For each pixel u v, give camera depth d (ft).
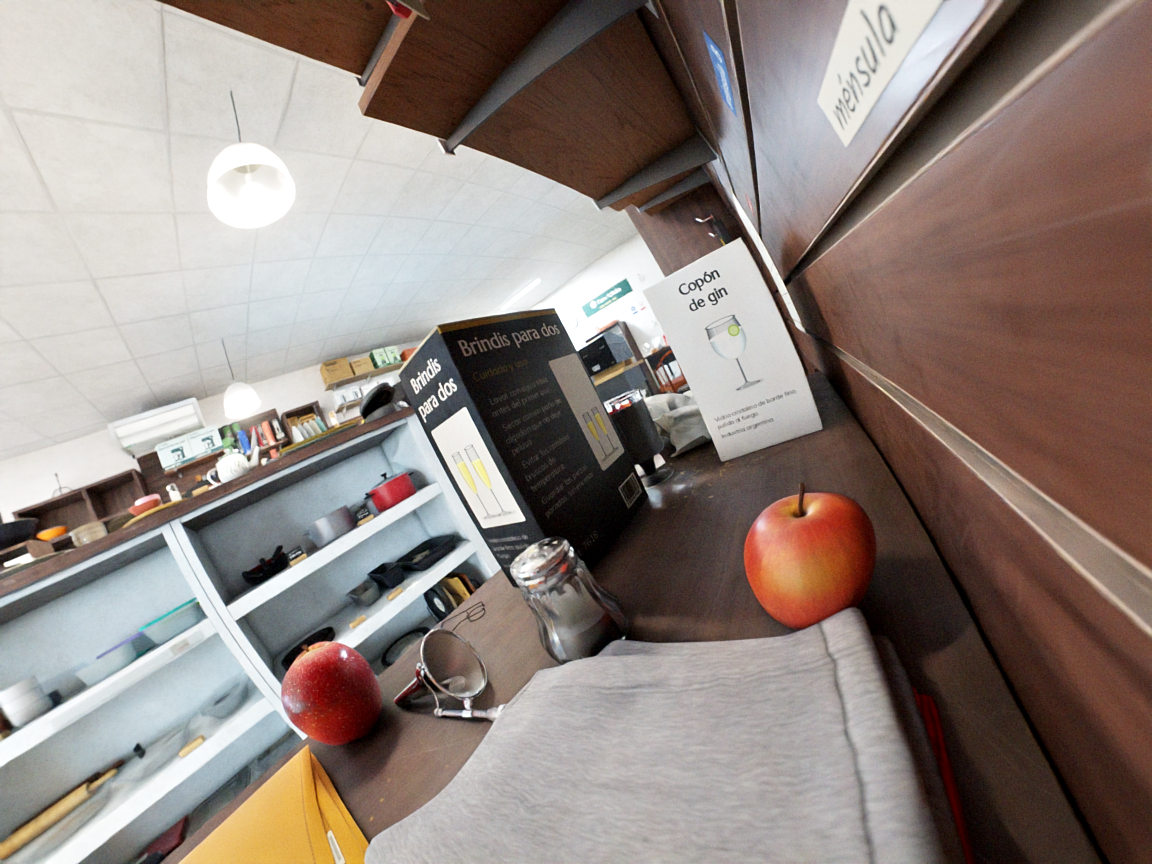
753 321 1.061
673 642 0.565
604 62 0.702
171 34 1.830
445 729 0.540
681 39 0.467
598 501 1.124
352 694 0.558
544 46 0.552
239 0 0.380
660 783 0.245
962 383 0.221
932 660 0.252
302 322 10.892
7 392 3.391
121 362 5.569
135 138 2.479
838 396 1.224
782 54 0.218
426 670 0.567
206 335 7.525
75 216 2.582
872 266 0.343
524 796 0.278
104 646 1.977
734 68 0.359
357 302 12.284
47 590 1.467
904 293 0.283
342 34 0.602
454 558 5.204
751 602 0.556
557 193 12.169
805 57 0.190
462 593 5.418
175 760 1.602
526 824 0.241
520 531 0.969
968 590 0.279
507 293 21.078
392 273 11.906
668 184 2.861
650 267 21.001
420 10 0.294
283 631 3.847
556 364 1.180
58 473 5.391
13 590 1.076
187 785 2.012
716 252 1.037
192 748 1.717
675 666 0.412
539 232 14.968
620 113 0.969
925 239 0.192
